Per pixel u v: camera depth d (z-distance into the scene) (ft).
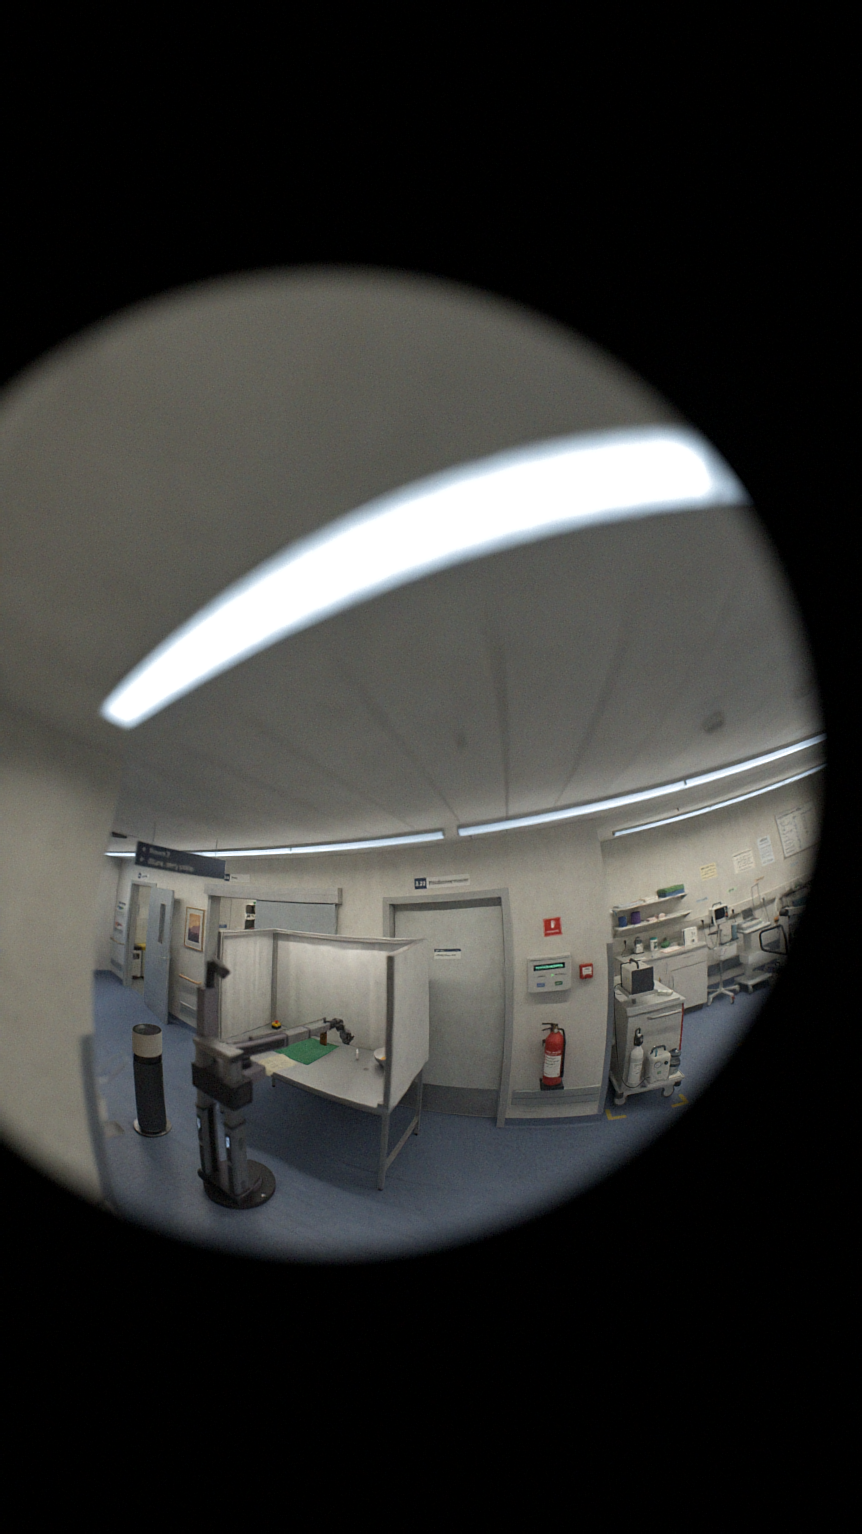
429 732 2.689
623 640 1.444
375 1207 2.255
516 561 1.149
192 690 2.159
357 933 8.719
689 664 1.430
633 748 2.788
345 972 7.824
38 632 1.444
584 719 2.334
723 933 5.788
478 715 2.403
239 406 0.622
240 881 12.012
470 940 7.273
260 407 0.635
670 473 0.416
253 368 0.500
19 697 2.044
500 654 1.748
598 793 4.381
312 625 1.635
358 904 9.088
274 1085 7.033
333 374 0.534
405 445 0.760
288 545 1.184
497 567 1.201
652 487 0.504
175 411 0.596
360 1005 7.139
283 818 5.575
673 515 0.635
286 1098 6.403
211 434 0.705
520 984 5.799
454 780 3.760
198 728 2.669
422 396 0.581
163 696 1.913
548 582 1.214
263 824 6.070
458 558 1.193
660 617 1.178
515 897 6.789
